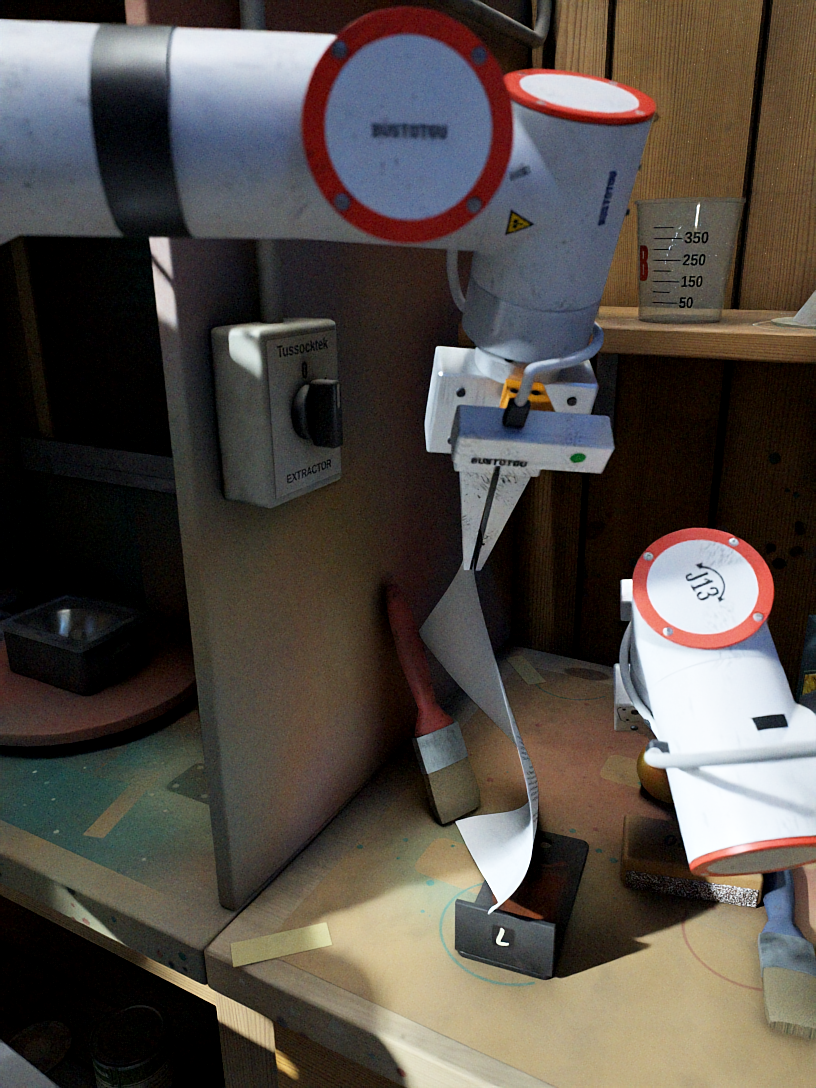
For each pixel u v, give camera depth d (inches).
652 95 35.21
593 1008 23.68
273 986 24.69
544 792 33.00
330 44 11.92
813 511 36.93
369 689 32.81
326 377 24.09
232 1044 29.76
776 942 25.02
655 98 35.19
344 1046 23.89
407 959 25.37
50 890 29.20
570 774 34.09
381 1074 23.49
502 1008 23.72
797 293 34.80
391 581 33.09
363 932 26.39
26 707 36.92
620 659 23.99
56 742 35.12
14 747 36.37
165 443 45.03
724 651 19.10
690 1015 23.44
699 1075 21.75
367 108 12.24
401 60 12.10
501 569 43.23
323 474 24.68
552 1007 23.73
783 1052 22.34
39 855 29.92
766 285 35.26
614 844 30.11
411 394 32.29
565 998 24.01
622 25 34.99
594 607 43.22
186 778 34.12
